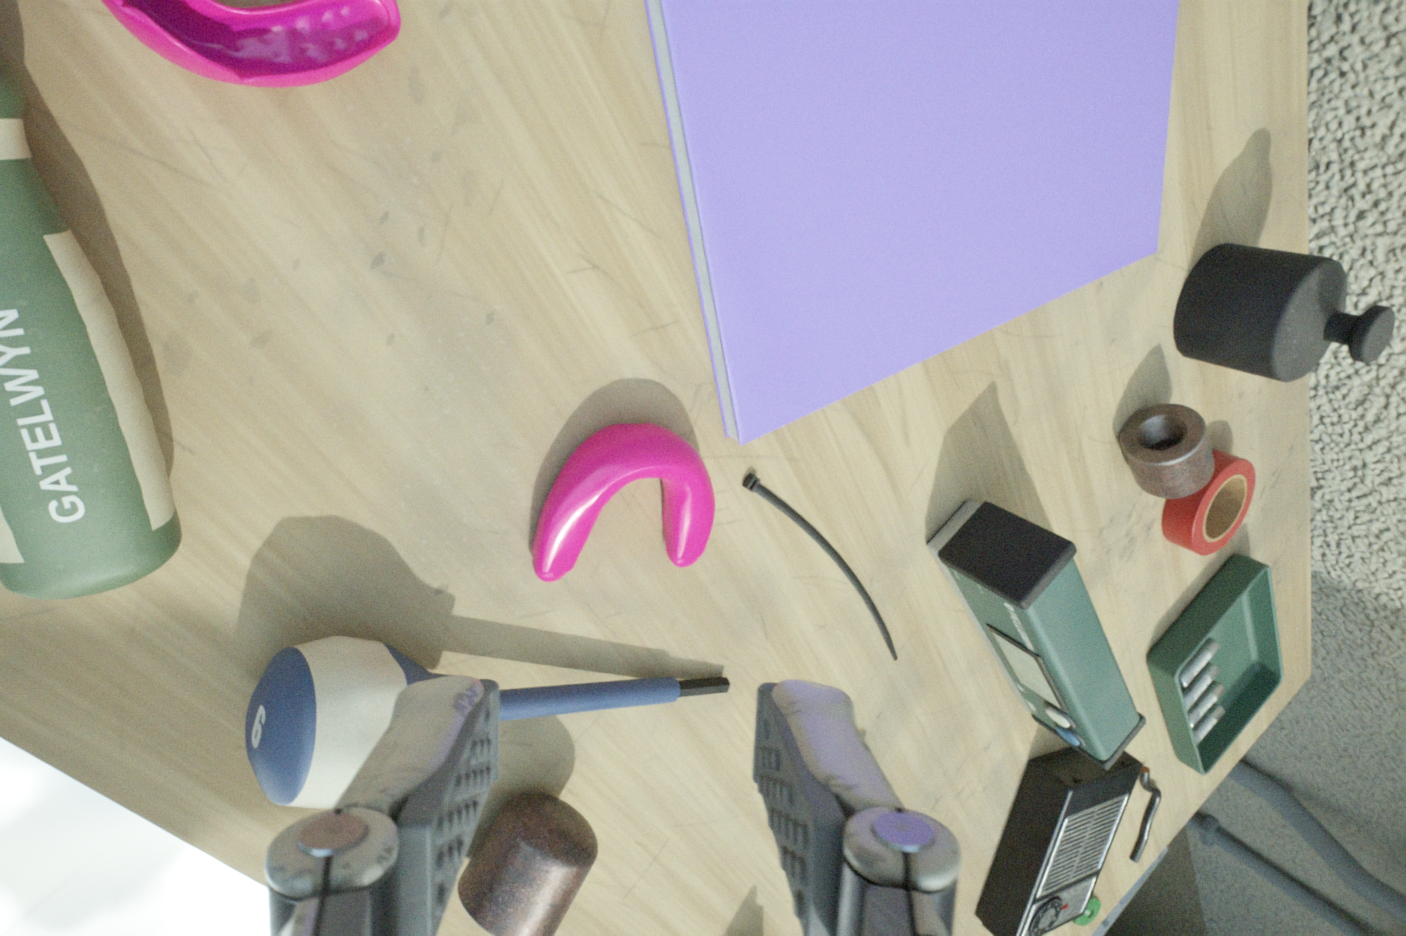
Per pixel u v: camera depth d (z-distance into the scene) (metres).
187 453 0.215
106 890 0.326
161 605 0.224
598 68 0.236
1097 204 0.353
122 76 0.183
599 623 0.303
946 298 0.325
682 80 0.240
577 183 0.244
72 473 0.175
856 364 0.312
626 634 0.311
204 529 0.223
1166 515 0.492
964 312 0.333
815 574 0.355
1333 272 0.396
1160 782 0.634
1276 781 0.986
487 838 0.292
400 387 0.237
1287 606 0.649
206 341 0.209
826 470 0.337
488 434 0.256
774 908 0.422
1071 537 0.451
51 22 0.175
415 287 0.230
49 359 0.168
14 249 0.162
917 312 0.320
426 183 0.223
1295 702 0.854
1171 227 0.404
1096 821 0.521
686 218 0.265
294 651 0.227
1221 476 0.477
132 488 0.183
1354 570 0.674
